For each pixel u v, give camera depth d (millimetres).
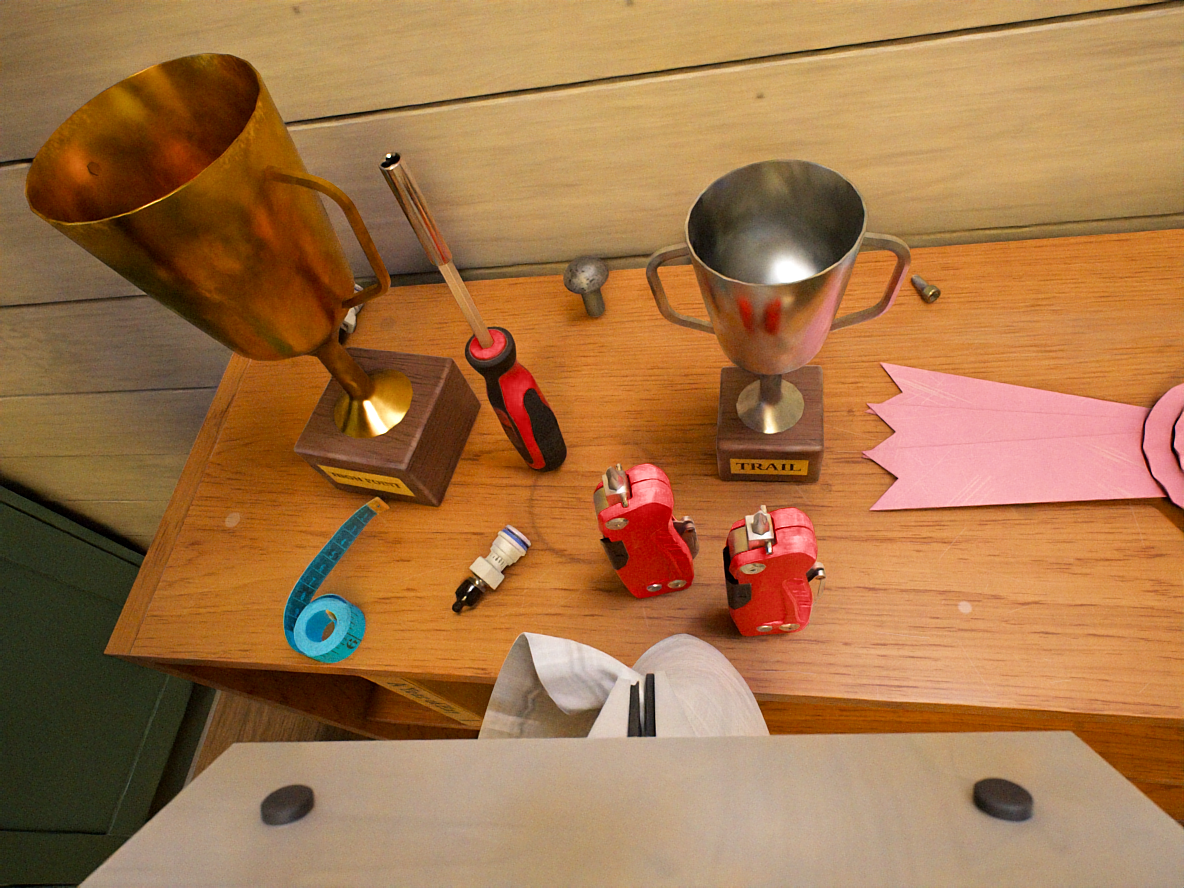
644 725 152
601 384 469
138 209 244
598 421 455
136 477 1008
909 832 76
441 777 91
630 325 489
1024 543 364
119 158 306
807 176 293
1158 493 353
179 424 847
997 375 414
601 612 392
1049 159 429
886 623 359
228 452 507
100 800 1190
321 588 436
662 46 392
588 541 415
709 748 95
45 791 1098
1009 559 362
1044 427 385
